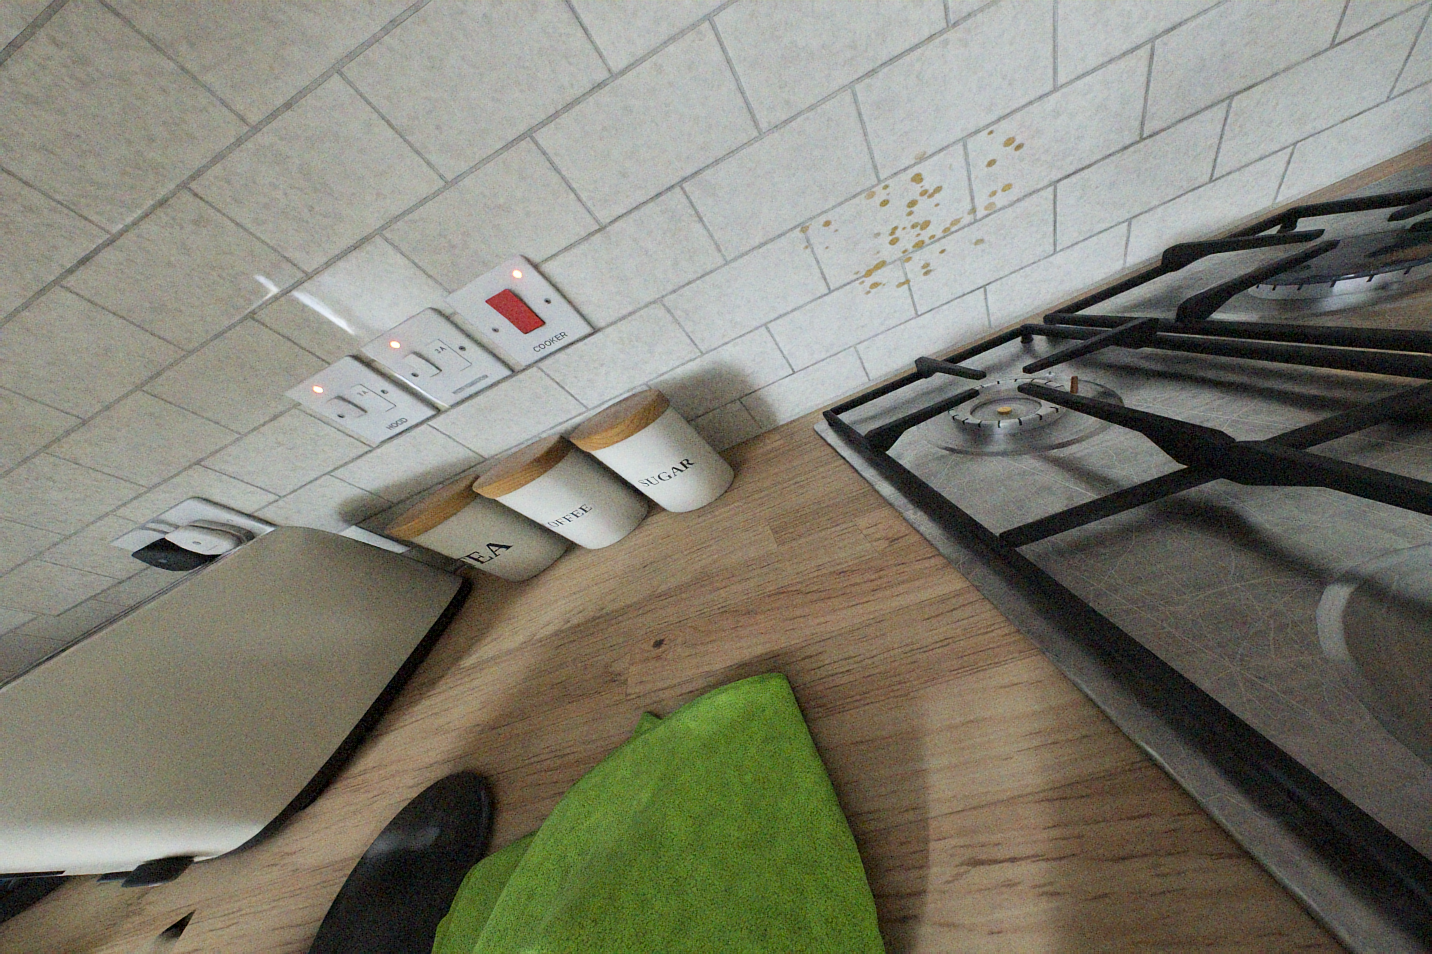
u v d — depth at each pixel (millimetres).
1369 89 305
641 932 103
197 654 244
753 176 280
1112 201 332
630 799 151
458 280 296
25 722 190
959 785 127
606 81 236
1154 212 345
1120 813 108
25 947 260
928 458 266
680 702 197
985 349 334
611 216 283
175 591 255
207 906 221
